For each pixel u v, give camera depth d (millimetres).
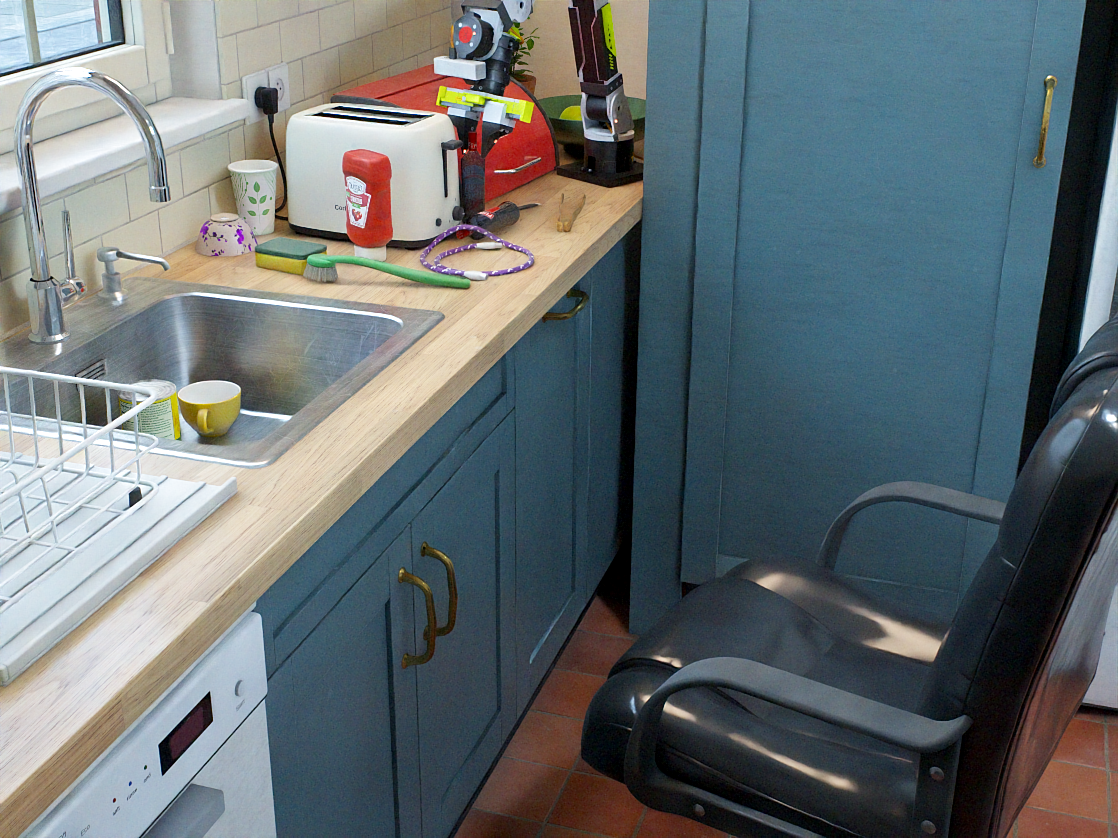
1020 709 1501
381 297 2107
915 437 2630
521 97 2754
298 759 1653
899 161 2454
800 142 2492
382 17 2927
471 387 2044
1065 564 1407
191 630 1289
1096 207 2541
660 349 2730
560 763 2592
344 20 2769
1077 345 2550
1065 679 1773
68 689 1191
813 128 2476
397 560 1841
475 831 2421
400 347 1910
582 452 2626
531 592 2460
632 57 3180
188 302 2113
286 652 1570
